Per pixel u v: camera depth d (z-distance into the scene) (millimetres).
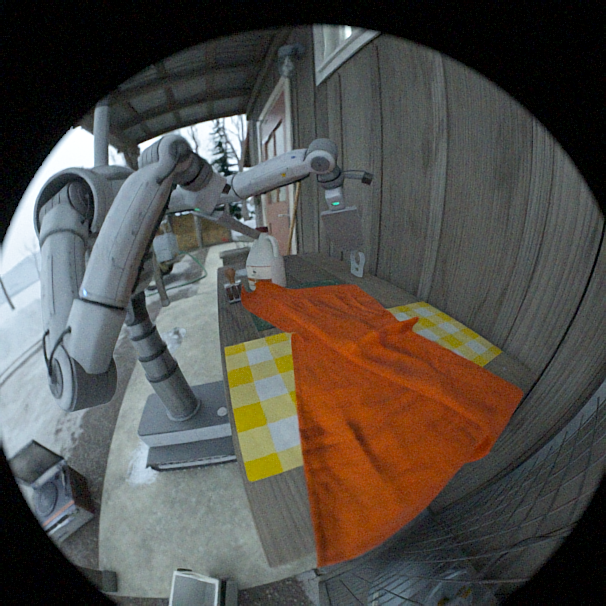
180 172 222
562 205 151
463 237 384
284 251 1762
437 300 523
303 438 230
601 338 145
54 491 439
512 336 335
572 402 207
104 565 358
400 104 330
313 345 376
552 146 107
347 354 335
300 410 263
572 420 189
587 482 140
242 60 735
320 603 241
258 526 150
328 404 269
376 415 250
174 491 773
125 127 949
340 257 935
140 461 872
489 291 366
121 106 677
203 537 616
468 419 227
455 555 481
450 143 291
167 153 182
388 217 590
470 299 422
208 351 1725
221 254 2458
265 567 541
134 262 214
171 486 792
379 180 547
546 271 228
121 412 1139
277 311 487
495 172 241
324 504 167
